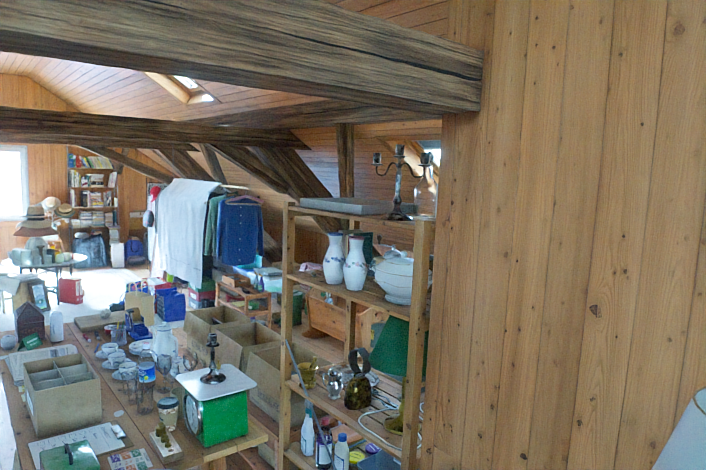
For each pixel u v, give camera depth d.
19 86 8.063
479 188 1.450
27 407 1.987
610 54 1.140
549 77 1.261
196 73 1.015
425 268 1.660
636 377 1.132
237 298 5.508
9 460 2.846
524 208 1.338
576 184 1.222
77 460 1.534
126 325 3.027
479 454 1.496
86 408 1.889
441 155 1.554
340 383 2.212
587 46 1.180
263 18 0.963
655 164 1.078
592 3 1.164
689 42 1.011
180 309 5.621
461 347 1.532
